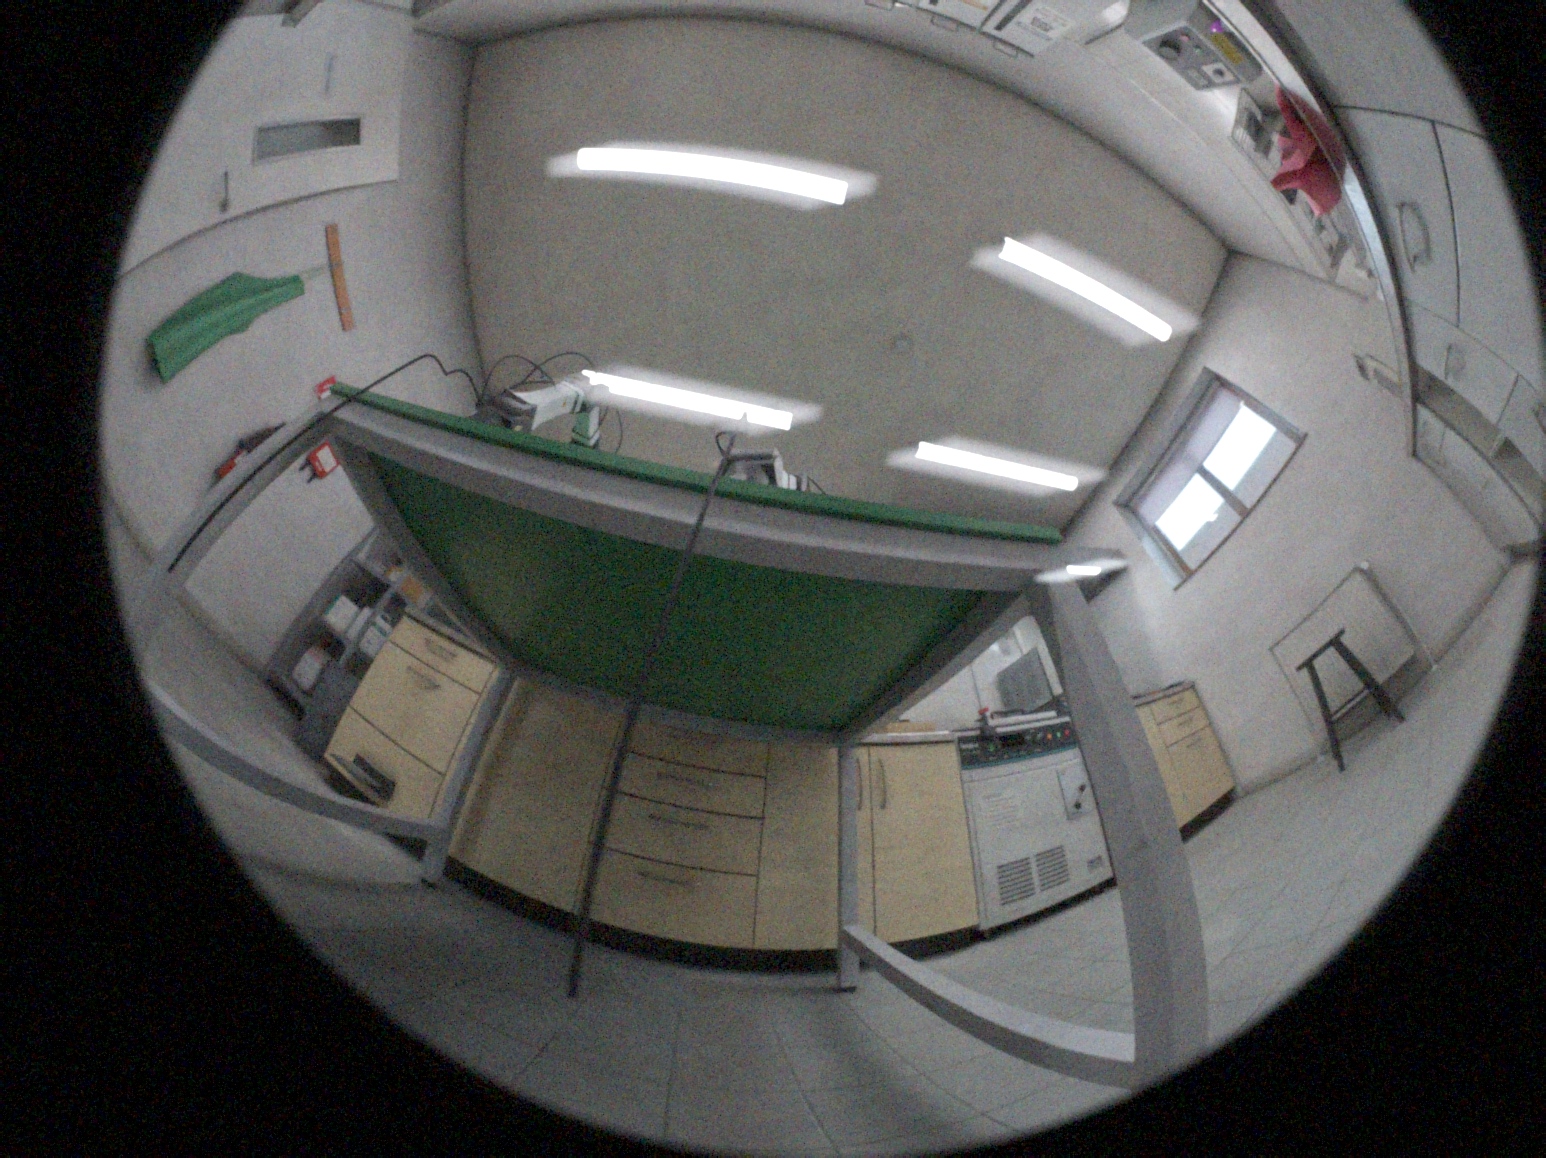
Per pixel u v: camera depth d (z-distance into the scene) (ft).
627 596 1.730
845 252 6.084
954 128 4.752
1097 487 9.128
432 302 5.091
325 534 2.952
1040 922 1.629
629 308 6.625
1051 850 2.429
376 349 3.923
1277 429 4.496
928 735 3.701
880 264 6.189
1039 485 9.114
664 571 1.565
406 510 1.504
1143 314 6.065
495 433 1.173
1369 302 1.564
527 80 3.771
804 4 3.177
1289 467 3.732
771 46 4.021
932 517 1.379
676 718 3.016
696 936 1.395
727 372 7.447
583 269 6.113
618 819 2.198
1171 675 5.107
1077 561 7.125
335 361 3.012
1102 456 8.541
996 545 1.356
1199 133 2.512
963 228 5.740
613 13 3.218
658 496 1.199
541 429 8.323
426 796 1.365
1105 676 0.880
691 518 1.156
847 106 4.643
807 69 4.275
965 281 6.288
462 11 1.737
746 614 1.754
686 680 2.458
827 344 7.088
